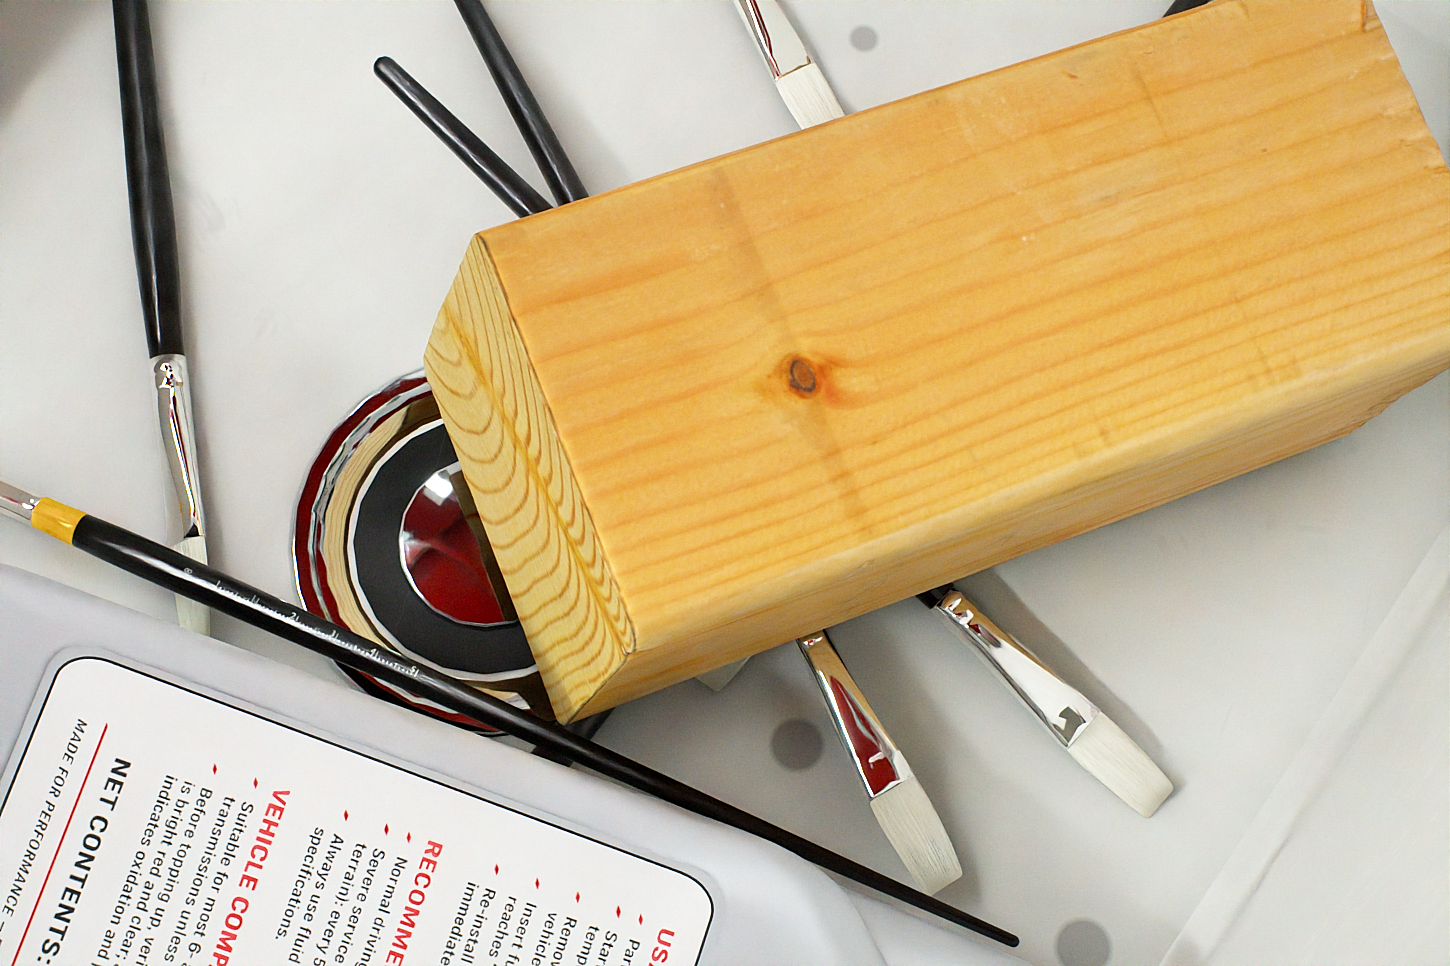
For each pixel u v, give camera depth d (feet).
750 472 1.756
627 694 1.935
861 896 1.917
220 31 2.206
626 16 2.234
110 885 1.772
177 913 1.774
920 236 1.825
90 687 1.800
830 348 1.790
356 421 2.118
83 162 2.167
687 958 1.819
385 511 2.104
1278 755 2.099
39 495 2.056
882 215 1.822
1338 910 1.778
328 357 2.136
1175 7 2.239
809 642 2.041
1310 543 2.148
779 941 1.827
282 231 2.162
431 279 2.160
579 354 1.751
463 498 2.101
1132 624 2.120
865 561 1.769
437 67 2.210
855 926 1.857
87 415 2.110
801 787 2.067
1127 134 1.878
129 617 1.817
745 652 1.975
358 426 2.117
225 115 2.186
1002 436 1.801
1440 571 2.141
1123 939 2.052
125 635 1.809
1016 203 1.846
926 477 1.782
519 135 2.199
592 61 2.221
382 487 2.109
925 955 1.879
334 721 1.816
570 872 1.820
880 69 2.236
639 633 1.717
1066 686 2.072
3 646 1.794
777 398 1.773
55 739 1.788
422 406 2.126
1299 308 1.873
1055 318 1.831
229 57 2.200
